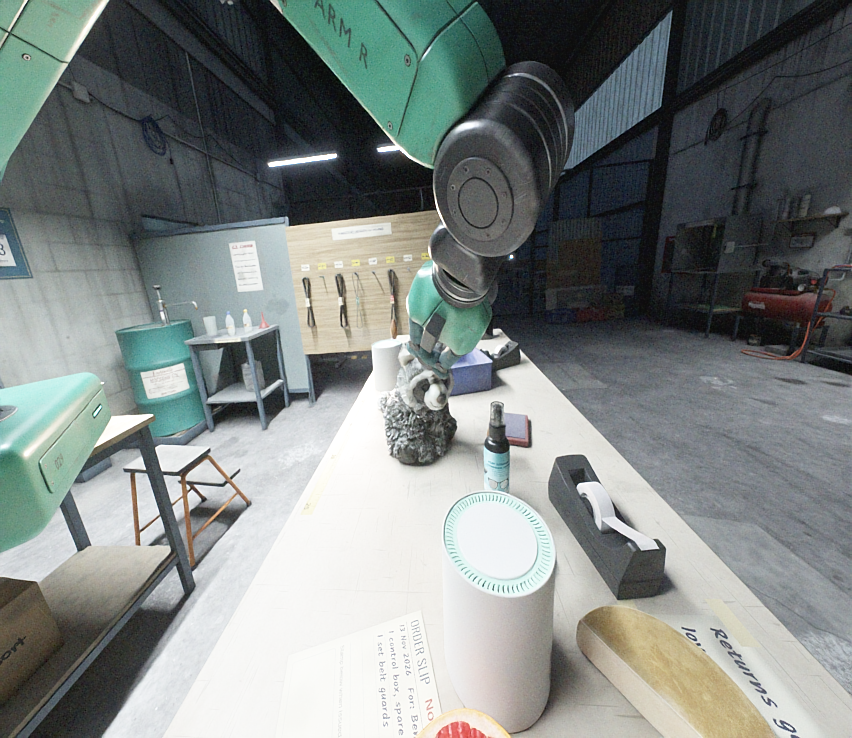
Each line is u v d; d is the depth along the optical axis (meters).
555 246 6.243
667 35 5.322
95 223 2.698
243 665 0.290
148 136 3.238
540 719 0.239
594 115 7.797
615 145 6.817
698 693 0.223
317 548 0.406
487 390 0.834
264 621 0.326
